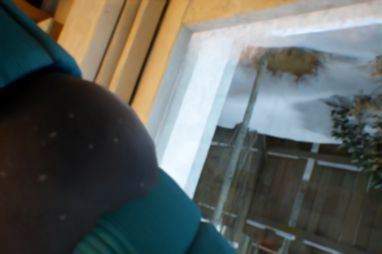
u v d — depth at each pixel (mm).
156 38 410
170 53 381
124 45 405
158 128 379
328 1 265
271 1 296
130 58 395
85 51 388
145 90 389
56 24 518
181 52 388
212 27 365
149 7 403
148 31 405
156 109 376
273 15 307
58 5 603
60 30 521
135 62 399
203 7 364
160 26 413
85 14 425
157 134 379
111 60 398
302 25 287
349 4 261
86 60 388
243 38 332
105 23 396
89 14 415
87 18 415
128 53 394
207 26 366
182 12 389
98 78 392
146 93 386
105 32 397
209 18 352
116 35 399
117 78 390
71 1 558
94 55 392
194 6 377
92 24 397
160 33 408
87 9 426
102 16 394
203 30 378
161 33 406
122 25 402
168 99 383
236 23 341
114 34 401
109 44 401
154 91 376
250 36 326
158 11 410
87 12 422
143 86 395
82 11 436
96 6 407
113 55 399
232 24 345
